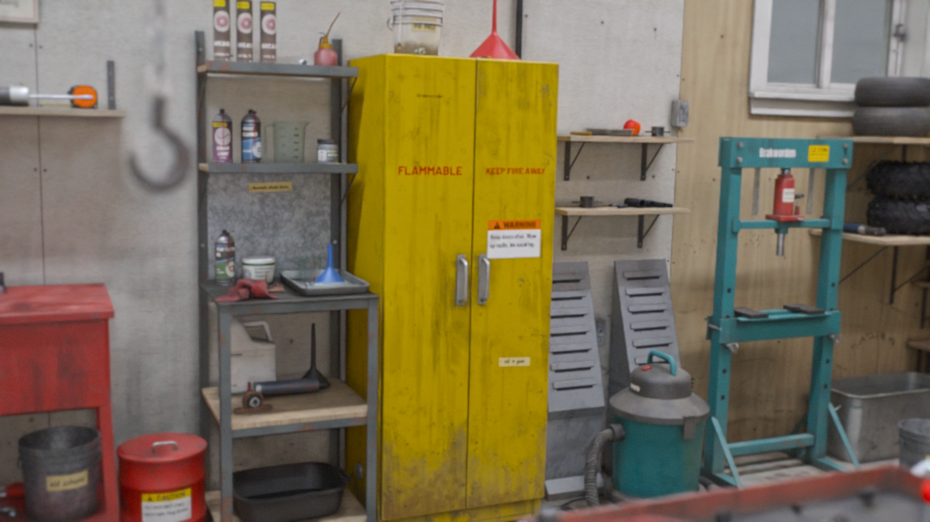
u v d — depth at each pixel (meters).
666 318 3.993
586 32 3.818
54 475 2.896
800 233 4.380
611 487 3.616
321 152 3.298
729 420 4.362
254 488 3.393
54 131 3.112
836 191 4.034
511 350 3.363
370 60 3.198
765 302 4.354
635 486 3.518
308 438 3.588
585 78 3.844
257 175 3.370
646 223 4.048
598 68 3.861
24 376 2.703
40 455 2.882
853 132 4.424
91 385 2.777
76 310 2.742
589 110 3.870
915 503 1.618
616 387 3.961
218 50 3.131
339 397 3.311
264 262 3.250
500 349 3.346
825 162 3.977
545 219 3.347
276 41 3.350
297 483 3.459
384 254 3.136
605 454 4.053
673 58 3.992
